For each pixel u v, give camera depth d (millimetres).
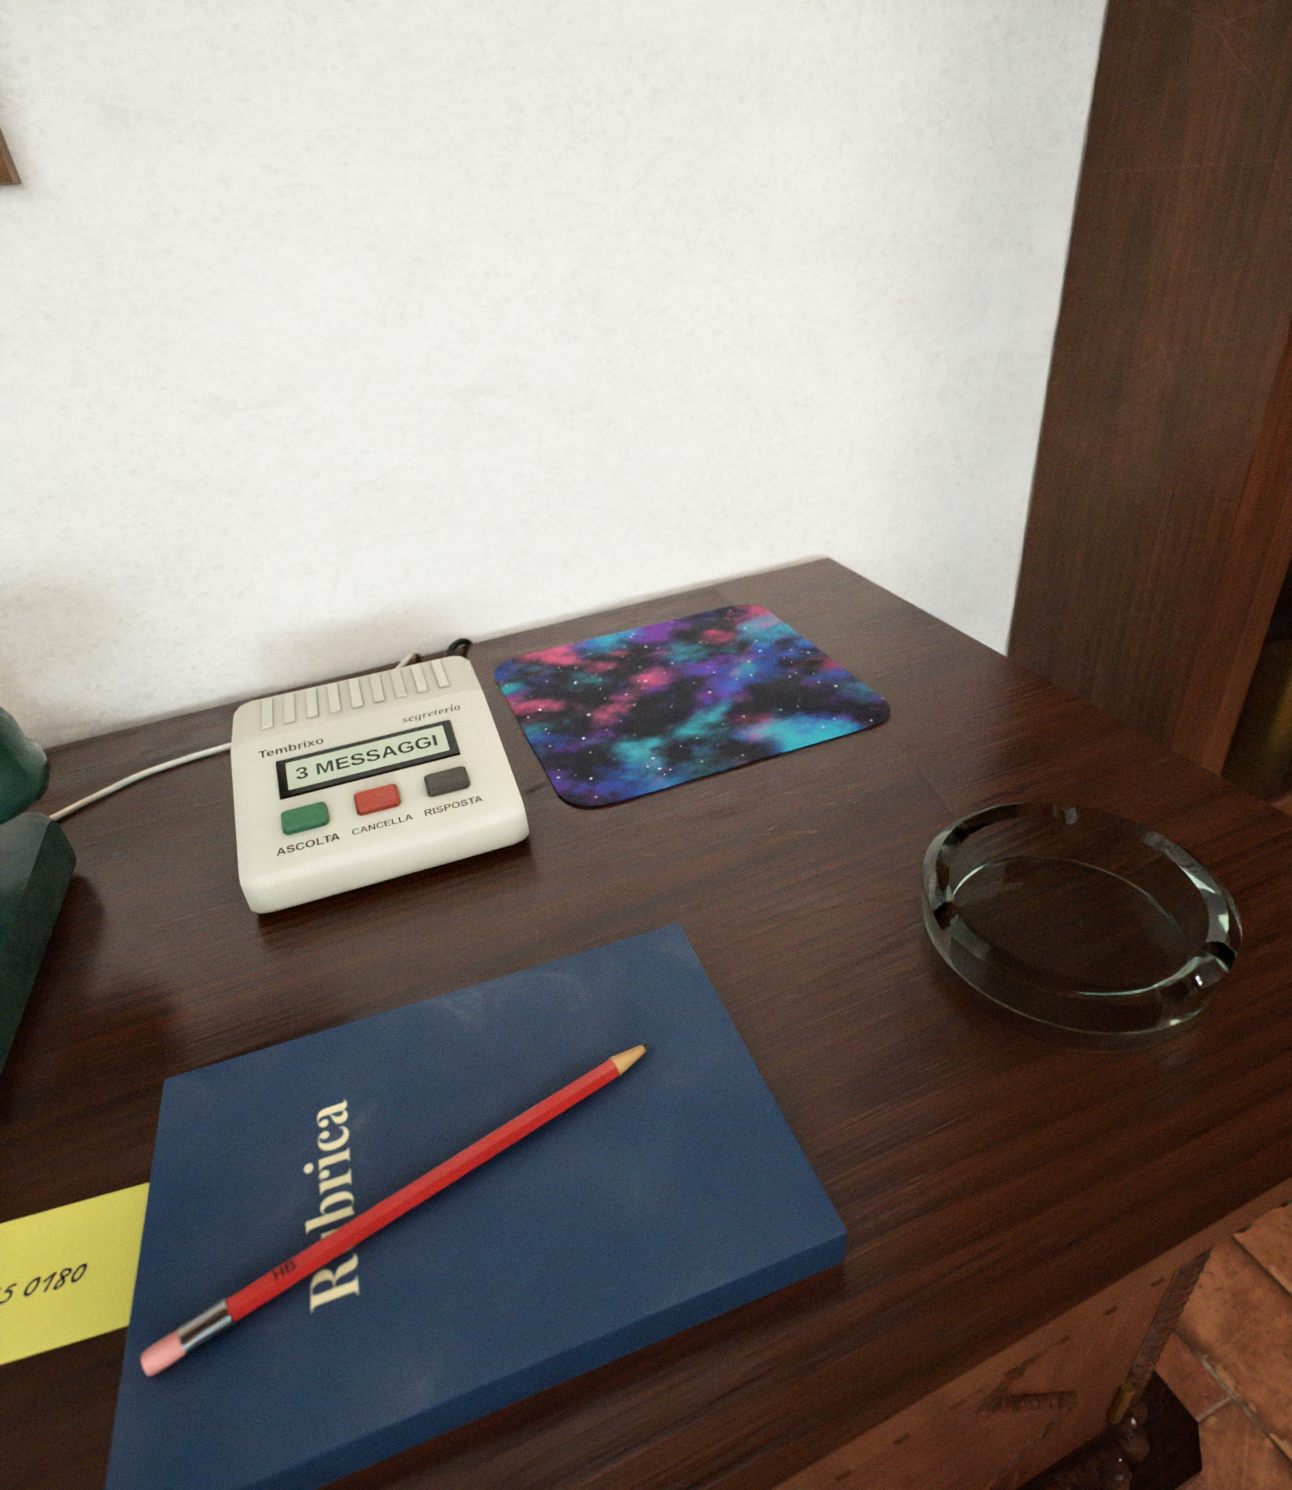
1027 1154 306
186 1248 281
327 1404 242
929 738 528
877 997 368
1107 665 832
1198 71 617
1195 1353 911
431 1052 339
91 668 599
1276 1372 891
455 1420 248
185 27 471
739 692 587
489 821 451
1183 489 712
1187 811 454
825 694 577
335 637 657
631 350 646
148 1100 350
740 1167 291
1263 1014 347
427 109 529
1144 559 763
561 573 706
